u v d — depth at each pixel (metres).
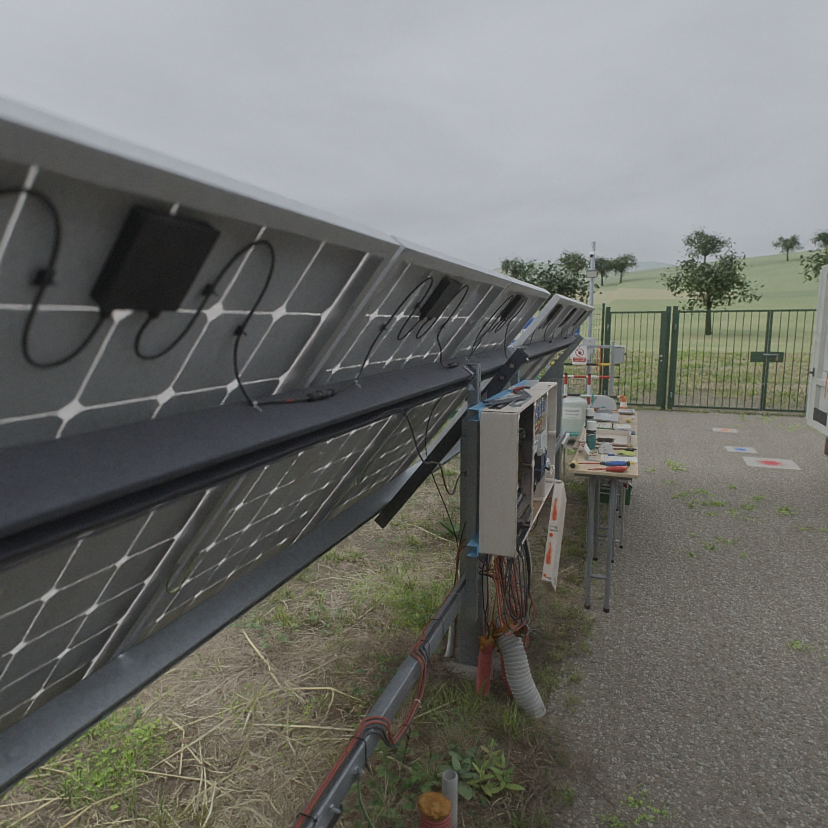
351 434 1.919
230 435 0.886
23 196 0.482
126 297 0.623
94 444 0.699
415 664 1.786
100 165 0.472
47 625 1.117
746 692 2.665
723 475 6.417
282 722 2.425
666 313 10.914
